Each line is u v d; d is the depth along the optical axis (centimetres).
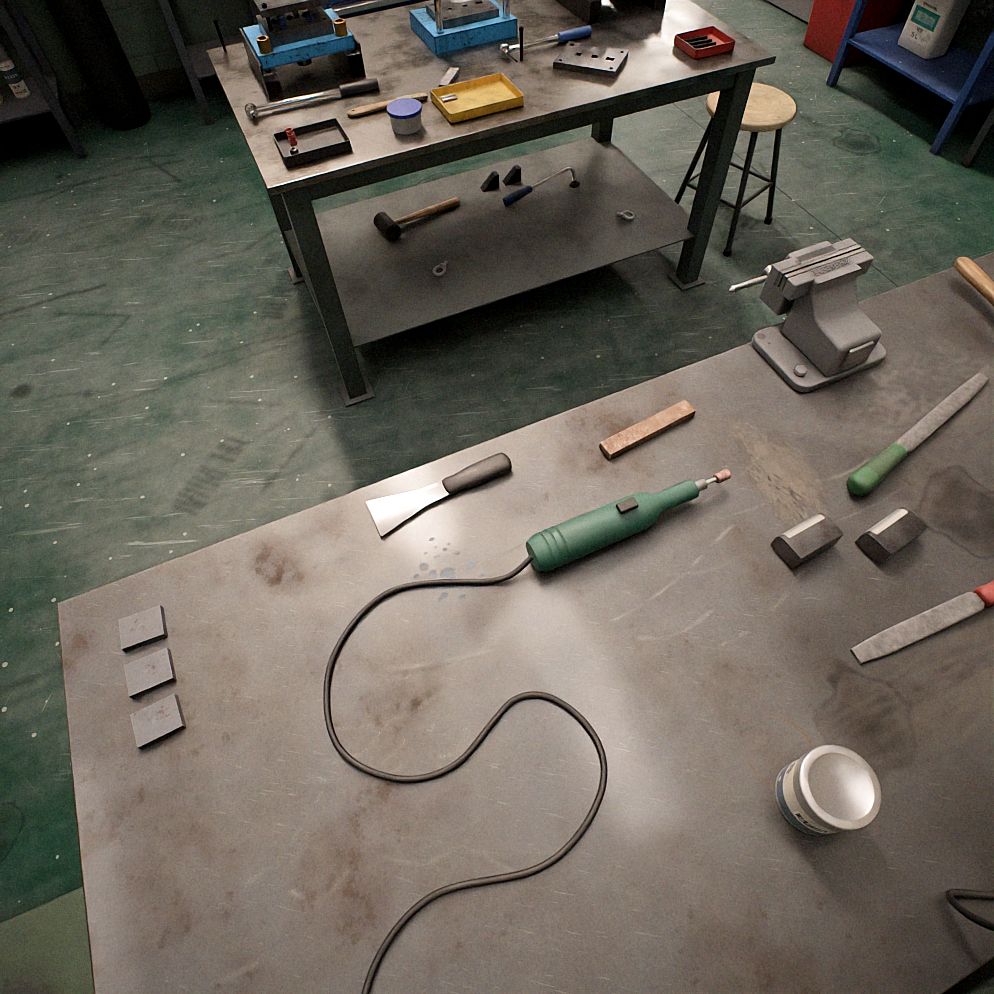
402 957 58.1
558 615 75.7
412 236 220.3
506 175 235.3
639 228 219.3
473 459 88.3
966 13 286.4
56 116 278.1
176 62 314.5
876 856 61.3
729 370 95.9
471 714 69.8
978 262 108.0
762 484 84.6
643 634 74.1
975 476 84.5
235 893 61.2
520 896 60.5
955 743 66.6
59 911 127.8
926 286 105.0
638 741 67.8
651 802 64.5
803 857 61.4
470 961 57.8
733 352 97.9
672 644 73.4
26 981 121.5
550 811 64.4
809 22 326.2
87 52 277.3
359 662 73.3
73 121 309.5
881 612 74.7
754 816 63.5
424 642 74.4
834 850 61.7
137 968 58.0
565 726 68.8
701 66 166.8
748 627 74.2
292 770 67.1
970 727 67.4
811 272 88.6
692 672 71.6
